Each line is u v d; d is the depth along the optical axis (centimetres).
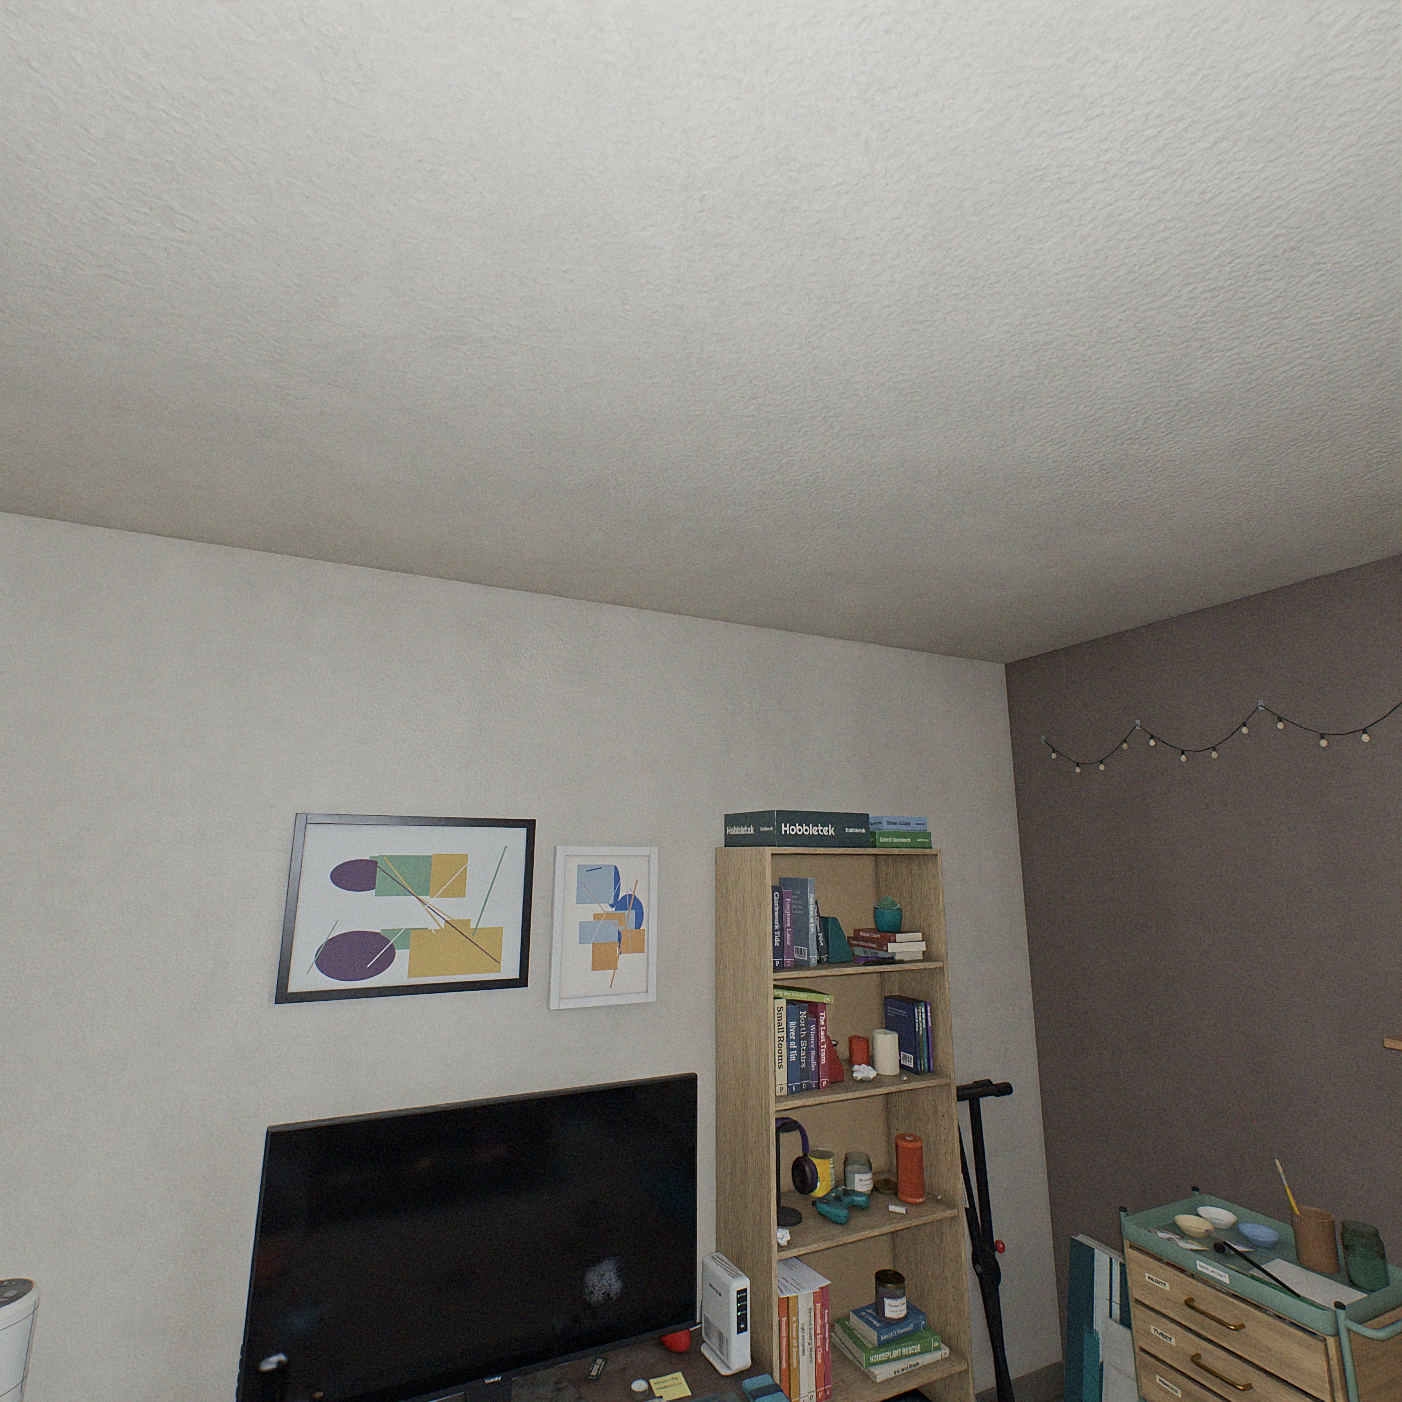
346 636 196.8
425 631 205.6
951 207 89.1
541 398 126.9
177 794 174.7
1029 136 80.3
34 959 158.6
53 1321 149.7
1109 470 149.4
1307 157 82.5
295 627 192.0
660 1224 182.3
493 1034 194.0
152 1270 157.4
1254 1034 208.2
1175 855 232.1
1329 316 106.7
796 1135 221.7
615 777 221.1
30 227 92.8
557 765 214.3
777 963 203.9
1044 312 106.2
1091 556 192.0
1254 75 73.9
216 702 181.5
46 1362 148.2
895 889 241.9
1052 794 273.7
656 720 230.1
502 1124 171.5
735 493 159.8
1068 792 267.8
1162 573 203.2
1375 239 93.4
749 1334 178.1
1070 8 68.2
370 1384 152.3
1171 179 85.3
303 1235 152.2
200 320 108.8
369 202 88.9
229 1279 162.5
